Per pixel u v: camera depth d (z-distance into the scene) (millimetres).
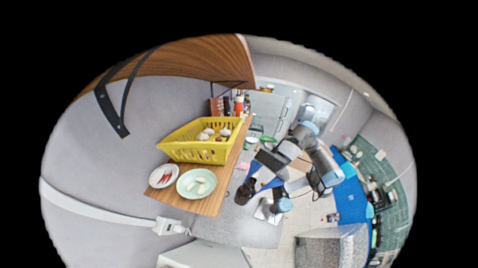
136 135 117
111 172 93
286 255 953
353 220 721
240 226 558
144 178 185
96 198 65
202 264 220
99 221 64
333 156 1511
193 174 201
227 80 164
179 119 211
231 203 646
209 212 170
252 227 552
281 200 429
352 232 314
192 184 183
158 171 207
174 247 361
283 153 202
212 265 228
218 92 293
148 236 204
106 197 87
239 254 417
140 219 170
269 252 1019
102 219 68
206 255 320
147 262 163
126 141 101
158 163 220
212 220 580
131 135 105
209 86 202
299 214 1331
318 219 1236
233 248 544
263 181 695
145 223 187
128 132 92
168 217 317
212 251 399
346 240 295
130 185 146
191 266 186
